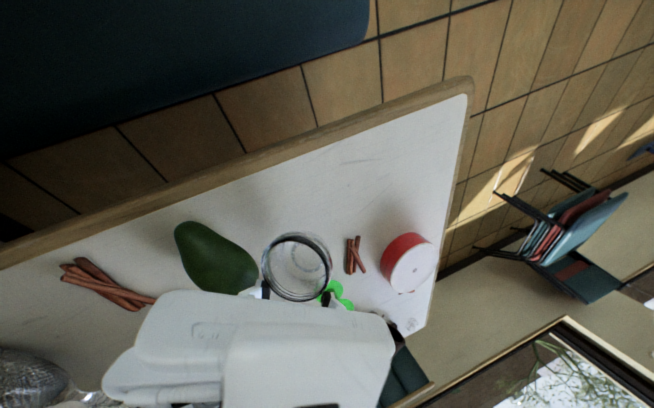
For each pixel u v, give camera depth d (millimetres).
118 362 106
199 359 112
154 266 248
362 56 654
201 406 296
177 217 224
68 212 618
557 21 827
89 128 314
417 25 660
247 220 257
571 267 1414
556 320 1392
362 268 398
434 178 336
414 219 382
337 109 722
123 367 105
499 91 928
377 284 481
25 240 190
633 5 915
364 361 74
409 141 275
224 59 312
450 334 1499
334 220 311
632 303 1380
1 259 189
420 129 270
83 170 574
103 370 322
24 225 598
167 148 613
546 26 823
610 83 1177
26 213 584
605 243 1719
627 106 1383
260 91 613
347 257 370
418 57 717
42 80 262
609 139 1565
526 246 1421
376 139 255
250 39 308
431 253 397
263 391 62
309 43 339
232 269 239
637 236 1699
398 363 1293
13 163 518
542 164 1429
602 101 1250
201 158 660
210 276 232
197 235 220
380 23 620
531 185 1550
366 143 253
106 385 97
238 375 56
